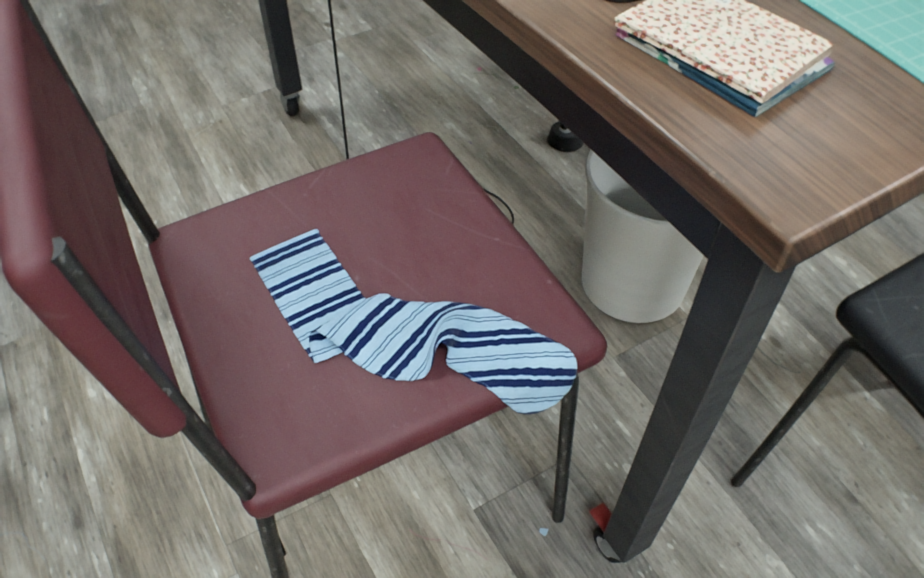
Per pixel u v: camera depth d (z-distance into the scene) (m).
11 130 0.450
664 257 1.197
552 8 0.613
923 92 0.543
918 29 0.602
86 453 1.209
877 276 1.422
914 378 0.730
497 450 1.206
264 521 0.704
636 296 1.291
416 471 1.185
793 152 0.493
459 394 0.725
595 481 1.167
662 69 0.555
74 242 0.441
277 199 0.903
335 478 0.687
